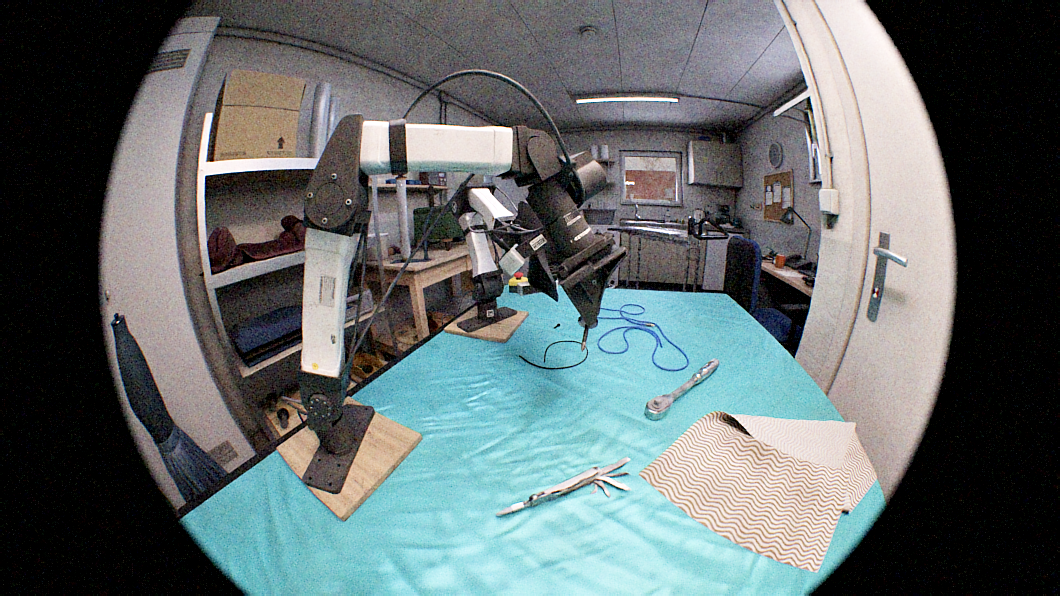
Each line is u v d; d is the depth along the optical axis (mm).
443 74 1914
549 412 437
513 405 459
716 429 323
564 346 678
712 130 3028
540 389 506
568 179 349
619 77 2018
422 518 216
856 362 235
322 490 199
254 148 612
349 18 836
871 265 221
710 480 231
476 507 245
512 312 858
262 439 742
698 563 115
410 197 2140
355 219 242
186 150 370
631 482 269
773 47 810
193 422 280
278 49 684
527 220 559
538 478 296
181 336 340
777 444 233
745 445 254
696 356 560
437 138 271
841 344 302
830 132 302
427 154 270
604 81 2143
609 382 512
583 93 2484
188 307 411
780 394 341
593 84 2236
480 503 252
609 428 384
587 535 199
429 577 132
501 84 2261
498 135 293
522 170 312
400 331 1796
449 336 744
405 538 180
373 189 1244
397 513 215
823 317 406
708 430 326
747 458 236
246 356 629
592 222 3600
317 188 207
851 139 220
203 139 328
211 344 618
